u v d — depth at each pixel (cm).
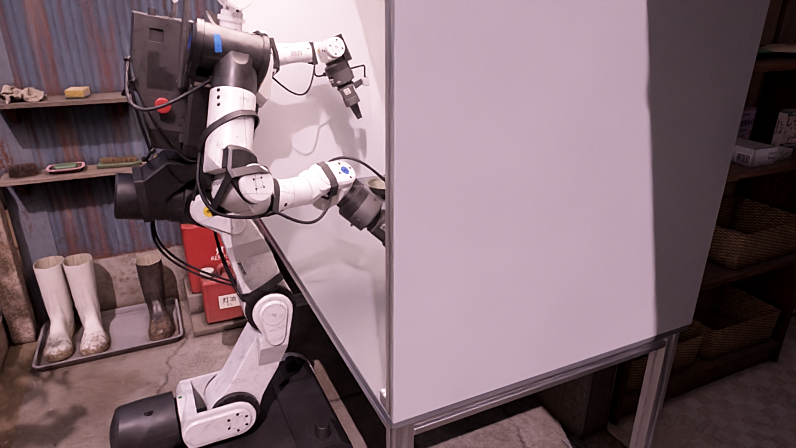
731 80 106.8
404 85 77.1
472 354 101.8
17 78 216.1
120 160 233.1
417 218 85.8
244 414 158.2
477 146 86.1
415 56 76.3
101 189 242.5
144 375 221.0
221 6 238.1
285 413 175.9
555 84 88.5
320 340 244.7
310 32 204.5
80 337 244.5
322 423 162.3
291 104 210.7
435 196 85.9
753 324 218.5
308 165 222.2
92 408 203.1
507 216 93.8
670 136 104.8
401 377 96.0
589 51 89.2
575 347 114.5
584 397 185.1
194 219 134.7
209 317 247.4
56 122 226.8
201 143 107.8
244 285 149.4
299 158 219.6
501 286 99.0
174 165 129.4
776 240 204.8
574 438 191.2
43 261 237.5
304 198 119.6
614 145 99.1
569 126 92.9
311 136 218.6
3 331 231.6
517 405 206.7
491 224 92.9
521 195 93.5
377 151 233.6
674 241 116.7
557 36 85.5
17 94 211.3
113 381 217.4
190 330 251.1
